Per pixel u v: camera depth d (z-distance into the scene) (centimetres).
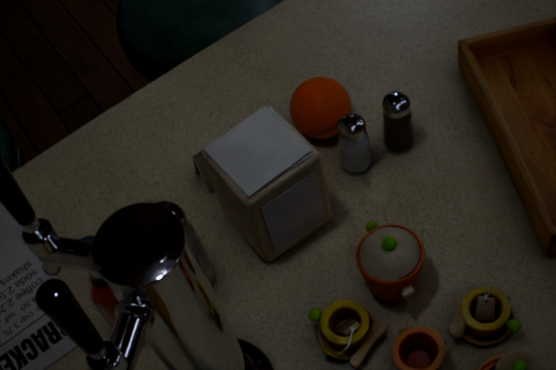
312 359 94.0
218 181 96.2
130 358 65.3
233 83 118.4
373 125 110.8
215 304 76.0
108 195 110.9
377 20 121.1
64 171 114.4
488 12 119.0
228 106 116.2
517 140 104.7
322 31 121.5
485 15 118.8
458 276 96.9
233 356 82.8
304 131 107.5
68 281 104.4
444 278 97.0
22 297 103.8
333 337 91.2
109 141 116.1
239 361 85.0
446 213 101.8
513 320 88.9
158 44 159.9
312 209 98.8
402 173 106.0
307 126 106.3
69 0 274.0
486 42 109.8
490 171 104.1
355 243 101.5
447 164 105.7
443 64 114.8
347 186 106.1
